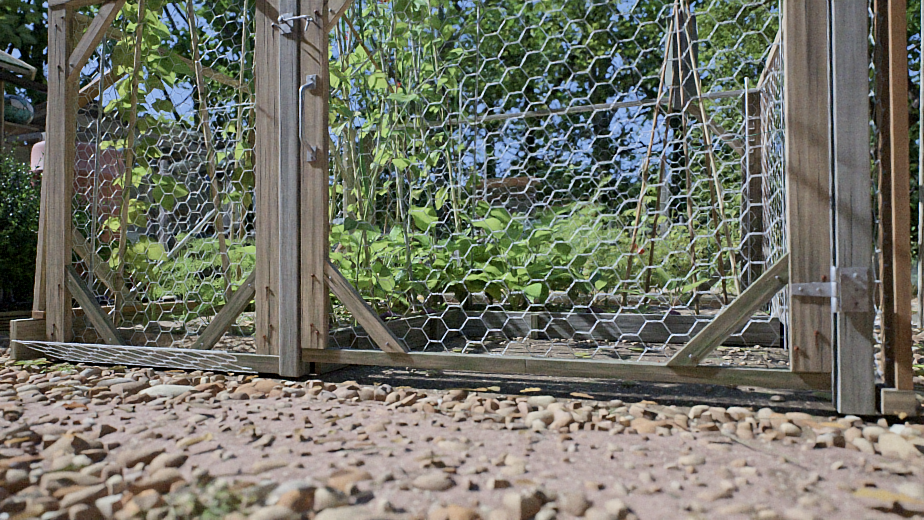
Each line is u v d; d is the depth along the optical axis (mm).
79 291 1572
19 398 1078
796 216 981
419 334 1851
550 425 970
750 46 7048
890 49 937
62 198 1597
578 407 1059
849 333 952
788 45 989
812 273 972
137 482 674
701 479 674
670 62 2346
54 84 1614
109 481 681
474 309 2442
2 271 2435
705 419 983
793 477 679
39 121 8048
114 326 1549
